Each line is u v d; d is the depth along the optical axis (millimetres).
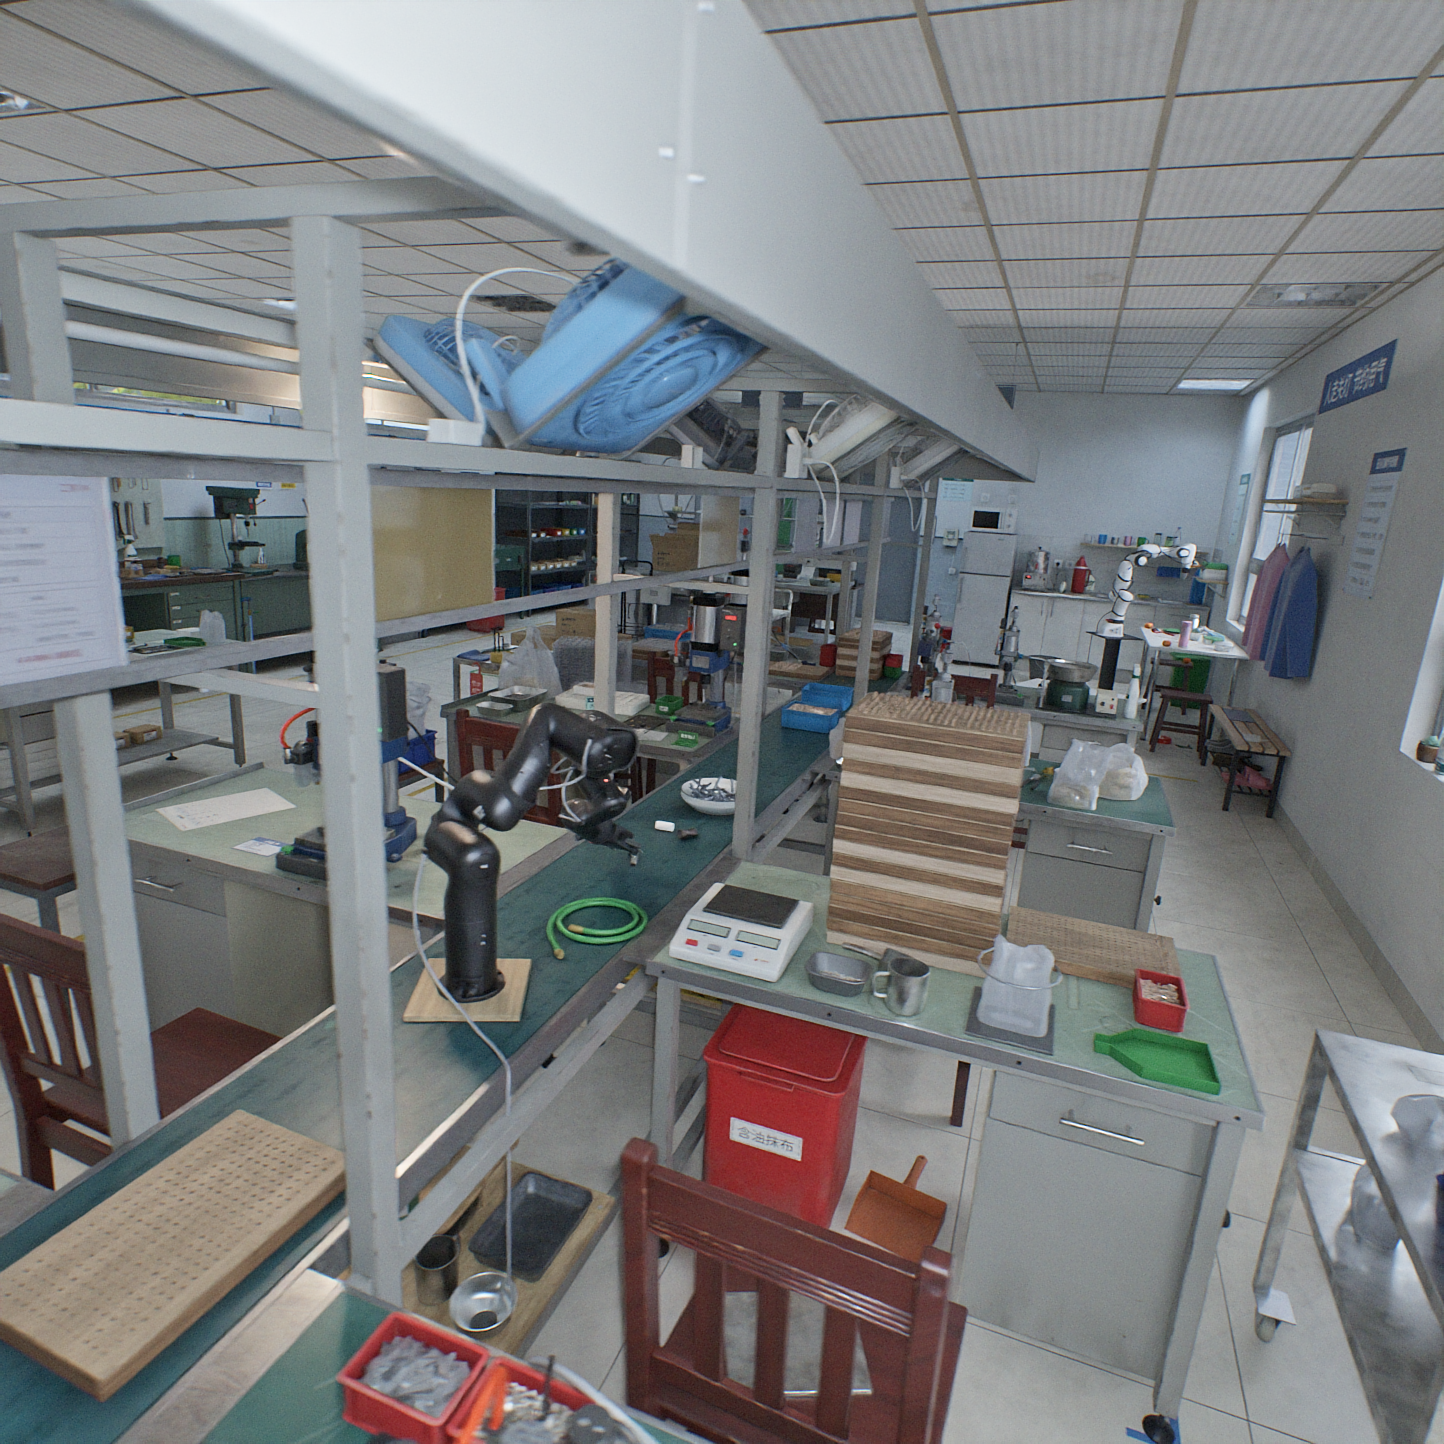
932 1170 2392
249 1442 920
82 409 686
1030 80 2496
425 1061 1527
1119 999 1852
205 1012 2126
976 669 9531
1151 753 6645
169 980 2483
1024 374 8188
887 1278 998
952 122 2800
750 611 2336
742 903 1999
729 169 524
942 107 2710
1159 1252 1693
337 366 906
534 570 11163
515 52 331
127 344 1516
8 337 1049
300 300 898
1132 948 2004
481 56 314
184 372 1793
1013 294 5081
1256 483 7615
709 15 473
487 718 3669
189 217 933
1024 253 4230
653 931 2012
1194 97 2540
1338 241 3758
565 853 2402
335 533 945
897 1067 2815
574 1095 2598
